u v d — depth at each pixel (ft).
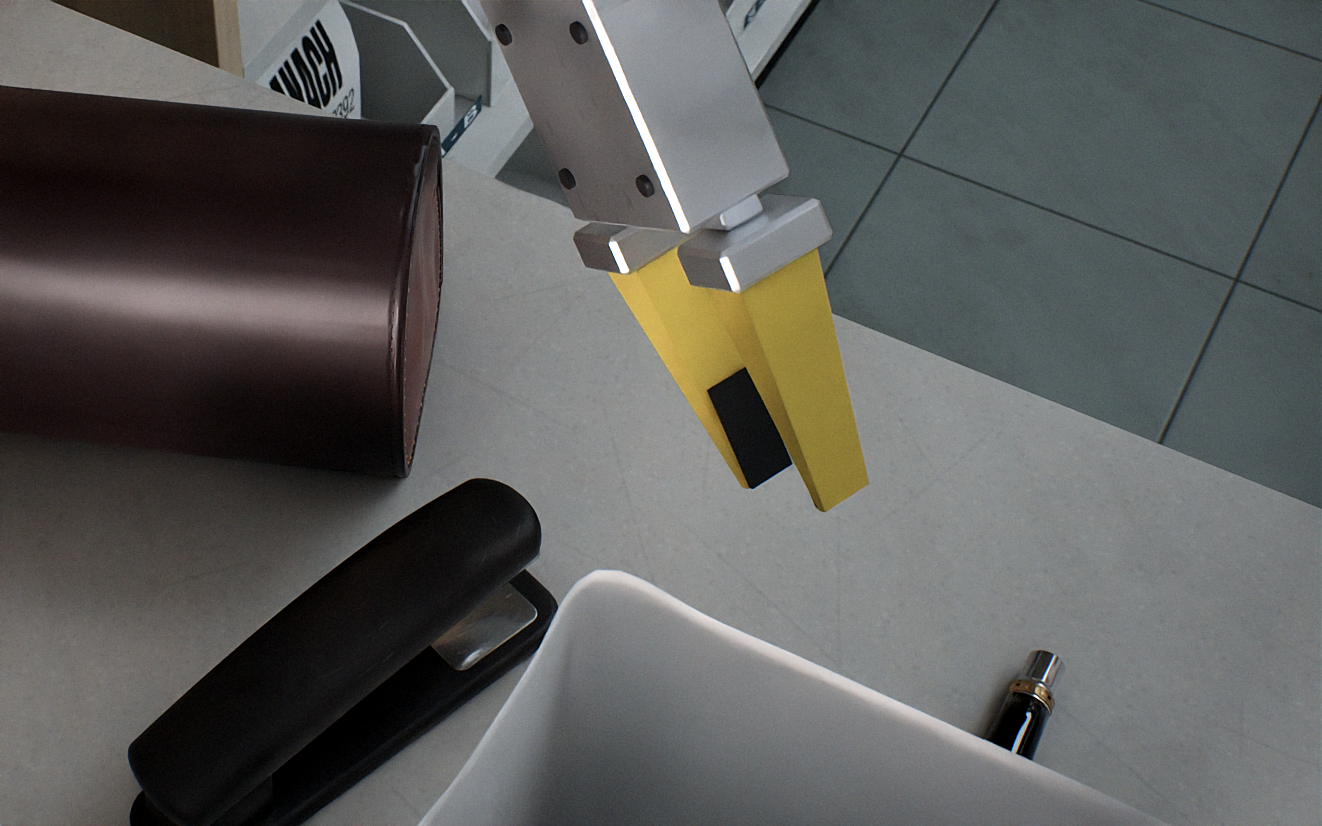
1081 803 1.650
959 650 2.566
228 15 3.993
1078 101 7.456
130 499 2.703
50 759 2.481
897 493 2.706
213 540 2.665
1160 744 2.489
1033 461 2.735
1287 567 2.637
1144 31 7.670
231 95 3.141
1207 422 6.608
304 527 2.677
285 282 2.514
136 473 2.728
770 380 2.138
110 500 2.702
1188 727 2.502
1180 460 2.736
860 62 7.577
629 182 2.134
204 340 2.550
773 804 1.845
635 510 2.691
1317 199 7.173
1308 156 7.293
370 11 5.190
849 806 1.795
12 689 2.537
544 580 2.628
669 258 2.270
